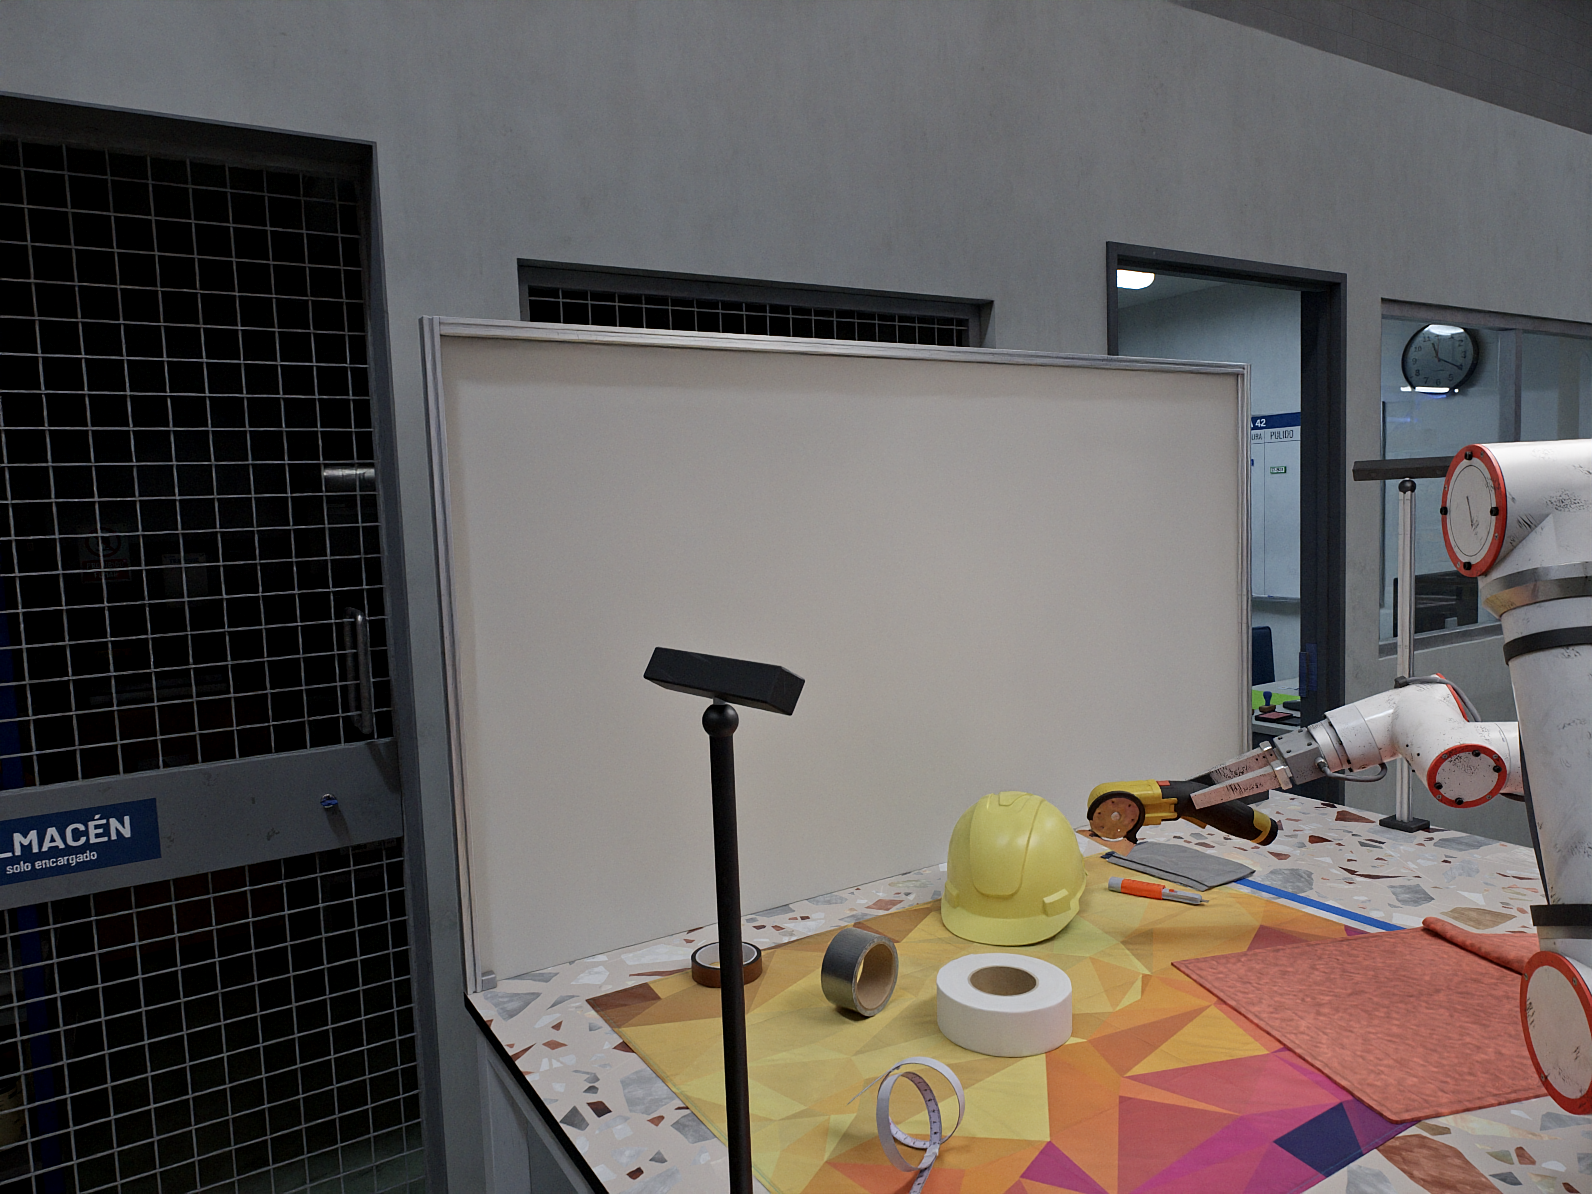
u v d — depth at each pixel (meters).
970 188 2.154
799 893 1.685
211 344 4.178
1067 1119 1.064
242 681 4.097
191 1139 2.627
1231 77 2.550
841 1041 1.237
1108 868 1.776
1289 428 4.994
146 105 1.420
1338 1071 1.125
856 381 1.693
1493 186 3.188
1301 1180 0.957
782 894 1.668
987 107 2.166
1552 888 0.846
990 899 1.525
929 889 1.715
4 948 2.669
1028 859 1.519
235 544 4.256
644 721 1.530
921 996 1.342
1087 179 2.321
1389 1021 1.225
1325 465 2.865
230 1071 2.950
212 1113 2.741
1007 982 1.297
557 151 1.711
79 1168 2.525
